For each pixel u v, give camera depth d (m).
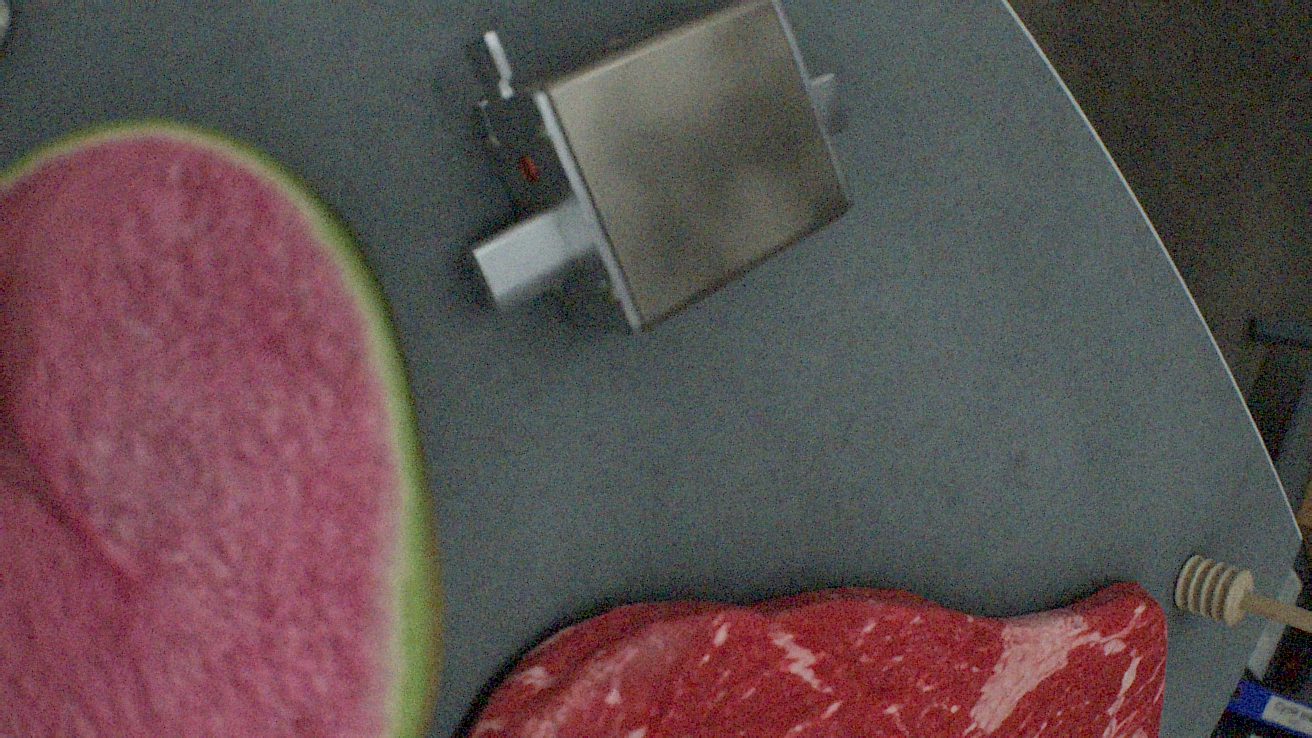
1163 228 1.567
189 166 0.110
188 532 0.116
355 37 0.166
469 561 0.192
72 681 0.112
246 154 0.113
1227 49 1.644
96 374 0.109
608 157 0.162
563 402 0.197
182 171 0.110
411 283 0.179
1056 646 0.264
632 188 0.165
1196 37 1.578
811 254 0.222
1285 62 1.794
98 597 0.114
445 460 0.187
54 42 0.136
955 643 0.240
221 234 0.113
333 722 0.122
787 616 0.213
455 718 0.195
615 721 0.192
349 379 0.119
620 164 0.164
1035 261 0.260
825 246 0.224
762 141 0.177
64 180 0.105
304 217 0.116
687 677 0.198
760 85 0.175
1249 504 0.351
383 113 0.171
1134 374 0.292
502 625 0.197
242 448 0.117
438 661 0.129
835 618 0.219
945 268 0.243
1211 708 0.367
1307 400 1.580
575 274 0.179
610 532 0.207
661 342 0.206
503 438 0.192
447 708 0.194
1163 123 1.538
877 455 0.240
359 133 0.169
